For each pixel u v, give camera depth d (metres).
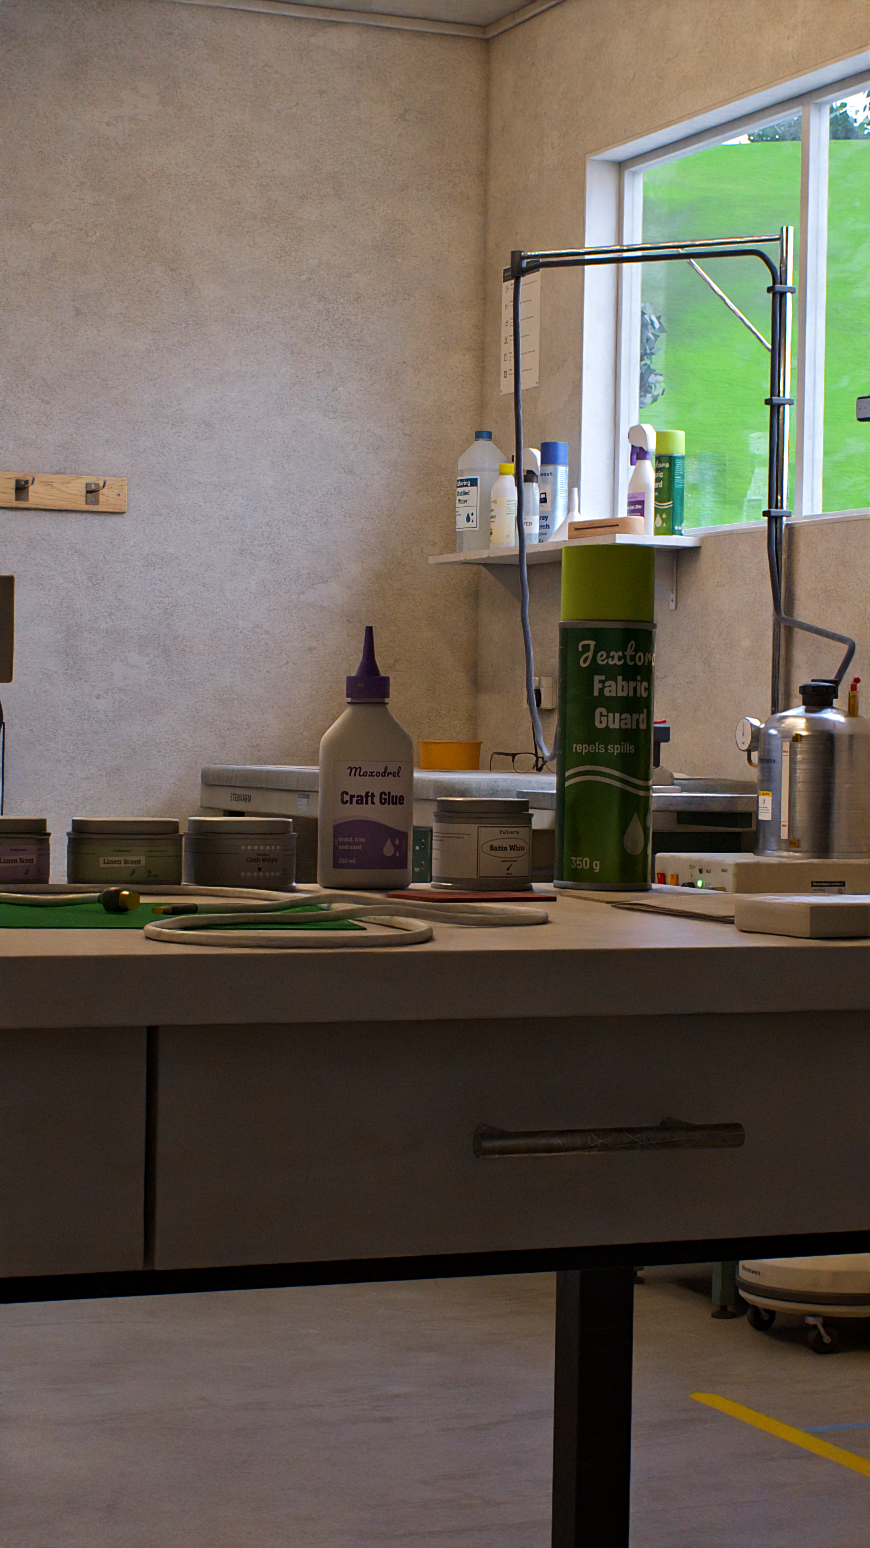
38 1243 1.372
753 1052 1.516
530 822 1.954
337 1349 4.793
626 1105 1.489
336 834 1.916
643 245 6.113
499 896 1.815
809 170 6.075
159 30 7.010
